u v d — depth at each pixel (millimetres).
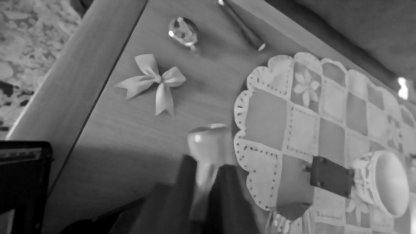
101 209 155
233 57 251
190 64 220
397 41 564
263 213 223
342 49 628
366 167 249
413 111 484
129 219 126
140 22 203
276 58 284
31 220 127
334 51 369
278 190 237
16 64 500
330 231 262
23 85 499
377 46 607
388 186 285
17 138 140
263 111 253
